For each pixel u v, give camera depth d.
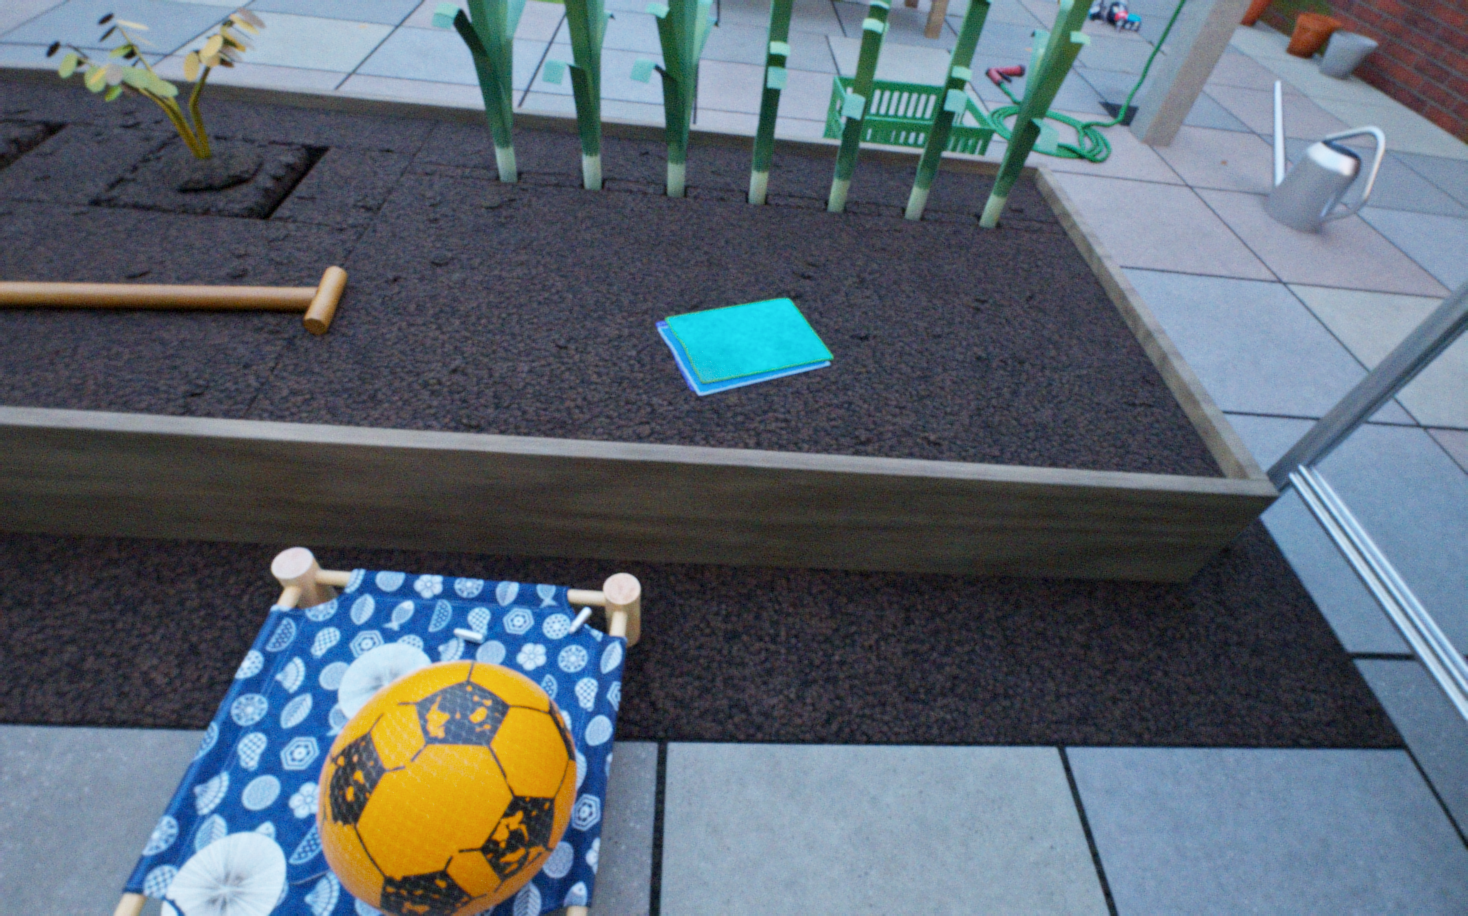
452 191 1.298
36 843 0.711
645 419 0.949
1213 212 2.106
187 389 0.886
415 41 2.307
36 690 0.811
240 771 0.701
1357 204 1.941
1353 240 2.081
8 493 0.883
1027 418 1.040
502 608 0.857
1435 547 1.232
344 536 0.969
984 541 1.011
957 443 0.986
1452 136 2.930
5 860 0.697
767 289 1.192
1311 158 2.002
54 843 0.713
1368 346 1.674
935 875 0.787
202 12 2.279
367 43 2.251
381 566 0.974
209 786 0.687
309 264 1.100
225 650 0.869
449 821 0.516
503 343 1.022
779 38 1.166
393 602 0.846
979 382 1.085
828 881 0.771
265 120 1.408
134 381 0.893
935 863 0.795
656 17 1.090
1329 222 2.151
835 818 0.817
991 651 0.992
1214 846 0.841
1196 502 0.950
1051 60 1.200
